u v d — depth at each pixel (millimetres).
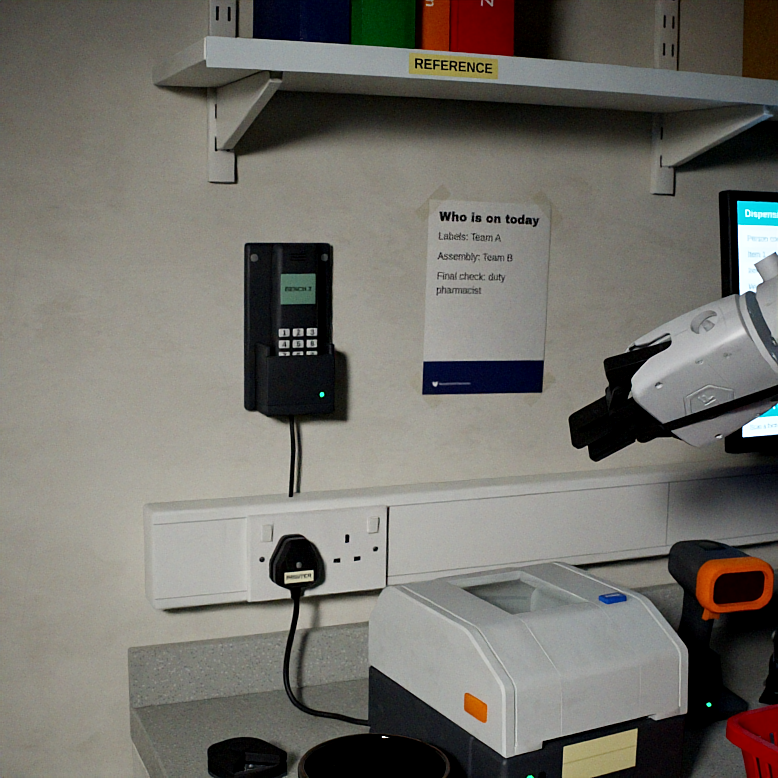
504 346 1345
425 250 1296
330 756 985
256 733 1166
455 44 1080
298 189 1235
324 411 1220
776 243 1291
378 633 1109
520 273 1341
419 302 1302
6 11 1103
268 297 1224
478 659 958
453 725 999
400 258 1287
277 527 1216
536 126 1327
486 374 1341
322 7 1036
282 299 1199
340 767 992
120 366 1190
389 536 1274
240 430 1245
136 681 1215
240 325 1230
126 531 1213
